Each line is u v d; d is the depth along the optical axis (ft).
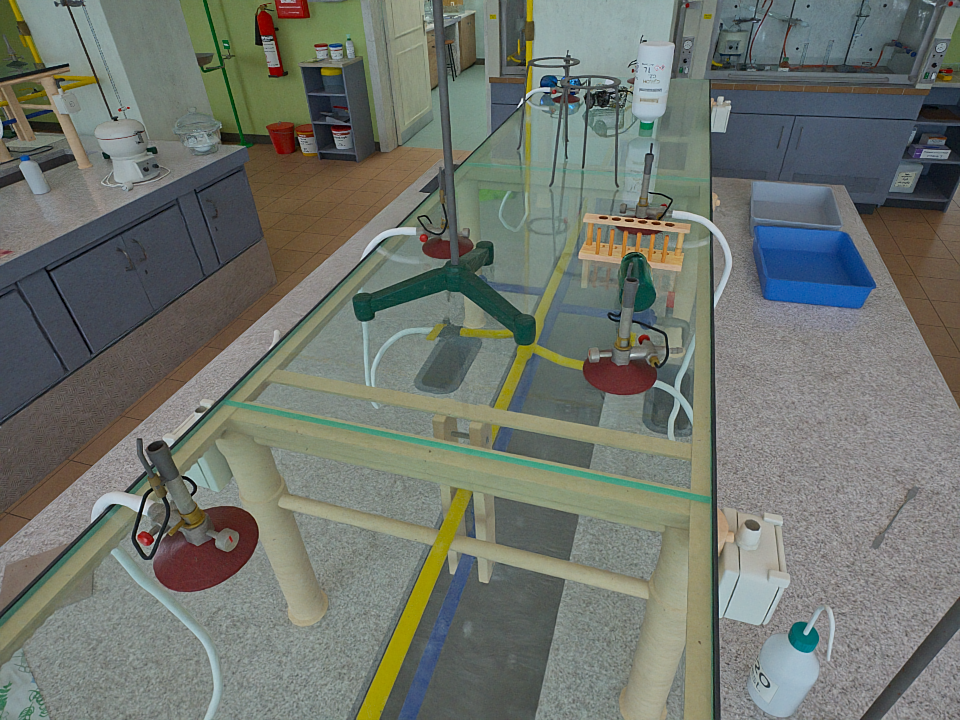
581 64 8.554
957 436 4.231
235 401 2.388
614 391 2.340
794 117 13.452
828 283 5.546
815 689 2.876
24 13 10.861
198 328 10.508
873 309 5.633
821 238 6.529
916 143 14.817
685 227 3.117
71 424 8.399
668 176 4.350
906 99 12.686
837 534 3.593
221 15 18.827
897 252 12.708
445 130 2.431
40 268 7.557
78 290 8.192
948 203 14.154
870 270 6.254
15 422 7.629
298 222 15.162
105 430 8.885
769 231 6.637
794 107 13.394
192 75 12.458
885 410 4.479
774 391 4.703
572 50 8.483
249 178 18.105
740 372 4.915
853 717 2.770
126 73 10.977
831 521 3.672
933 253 12.615
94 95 11.462
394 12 18.480
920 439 4.219
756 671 2.763
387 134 19.505
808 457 4.115
